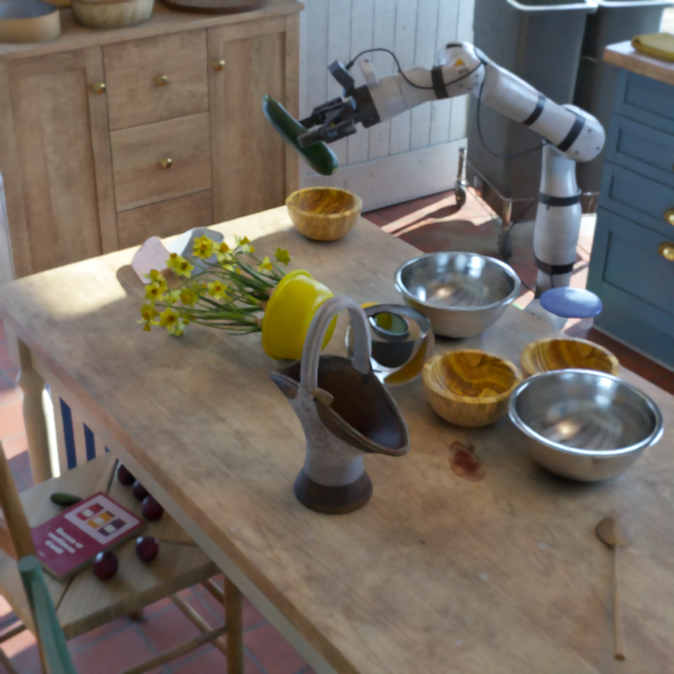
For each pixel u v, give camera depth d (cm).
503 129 388.5
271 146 376.0
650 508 165.0
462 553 155.8
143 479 189.7
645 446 161.0
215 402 186.1
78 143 333.3
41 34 315.4
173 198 360.9
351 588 149.4
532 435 162.6
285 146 378.7
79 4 324.8
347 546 156.5
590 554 156.2
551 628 144.0
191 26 336.9
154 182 353.7
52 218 338.7
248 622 248.2
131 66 332.0
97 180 341.4
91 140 335.1
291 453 174.6
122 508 208.4
